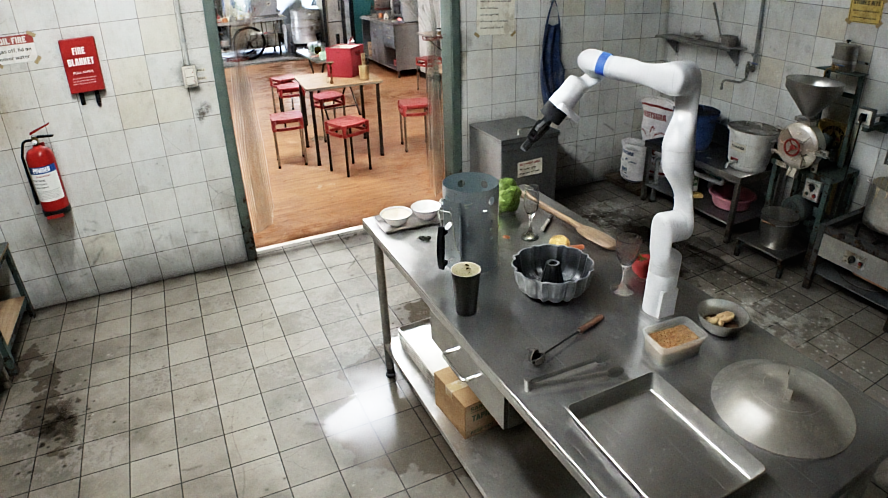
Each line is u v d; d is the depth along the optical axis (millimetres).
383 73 9328
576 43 4223
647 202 4467
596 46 4318
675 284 1649
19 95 2729
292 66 10227
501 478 1900
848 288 3033
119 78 2935
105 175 3093
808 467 1149
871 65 3158
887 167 3208
